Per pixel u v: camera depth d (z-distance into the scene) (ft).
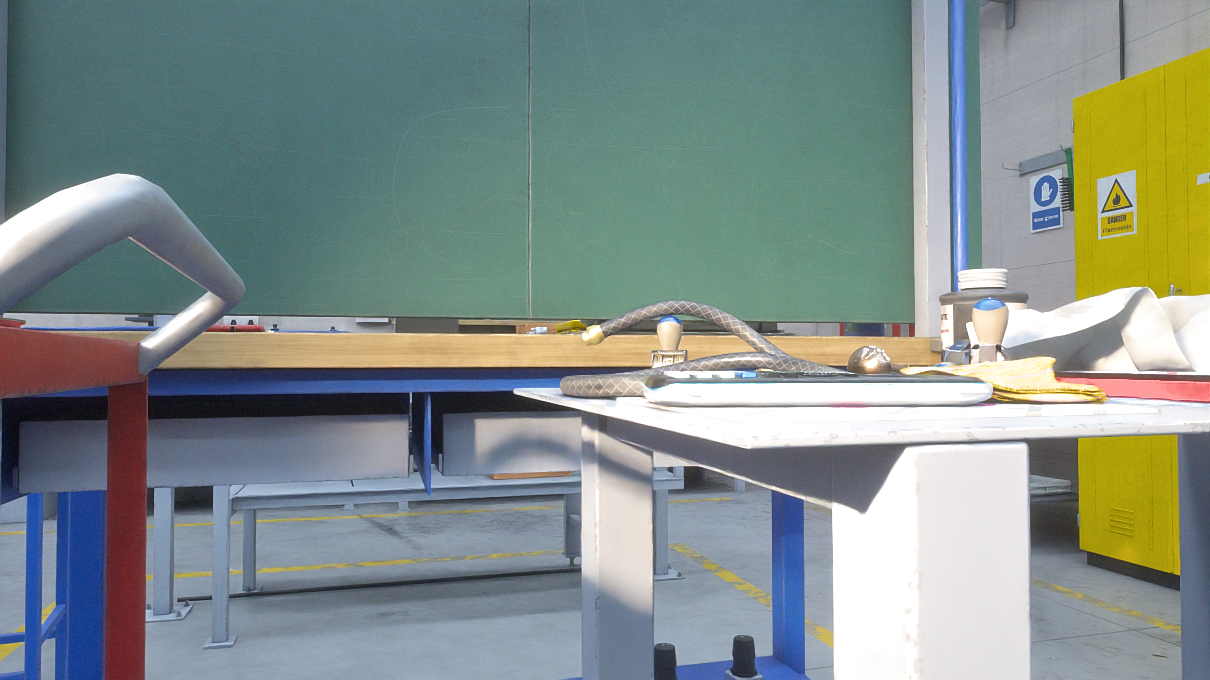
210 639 7.849
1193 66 9.282
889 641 1.091
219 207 3.008
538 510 14.773
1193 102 9.280
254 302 3.034
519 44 3.336
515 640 7.896
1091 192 10.601
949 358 2.283
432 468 9.994
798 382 1.422
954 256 3.622
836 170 3.734
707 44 3.569
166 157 2.963
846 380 1.424
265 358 2.937
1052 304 12.865
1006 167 13.818
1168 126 9.572
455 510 14.792
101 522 4.249
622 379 1.833
